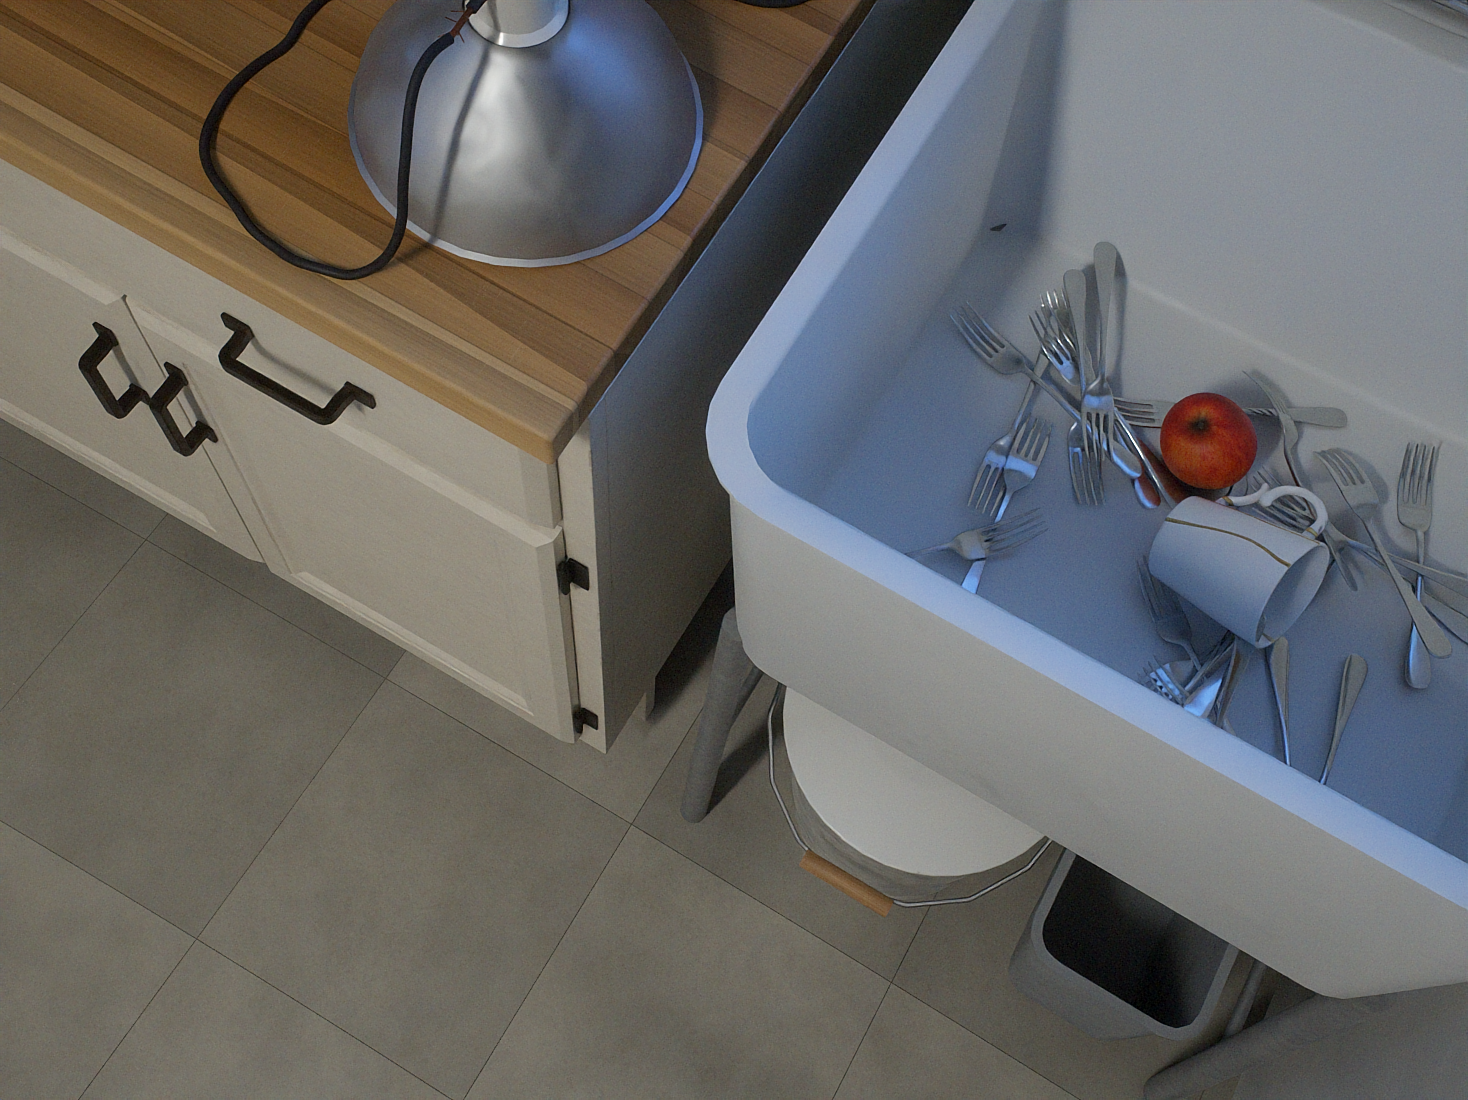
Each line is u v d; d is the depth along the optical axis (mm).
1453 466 1342
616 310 984
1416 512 1321
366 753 1741
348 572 1542
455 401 971
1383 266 1249
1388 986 1087
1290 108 1179
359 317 971
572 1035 1641
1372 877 936
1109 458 1306
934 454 1319
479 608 1412
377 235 994
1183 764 944
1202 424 1271
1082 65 1242
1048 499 1309
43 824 1695
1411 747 1244
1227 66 1178
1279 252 1289
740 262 1143
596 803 1734
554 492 1110
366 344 971
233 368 1100
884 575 925
